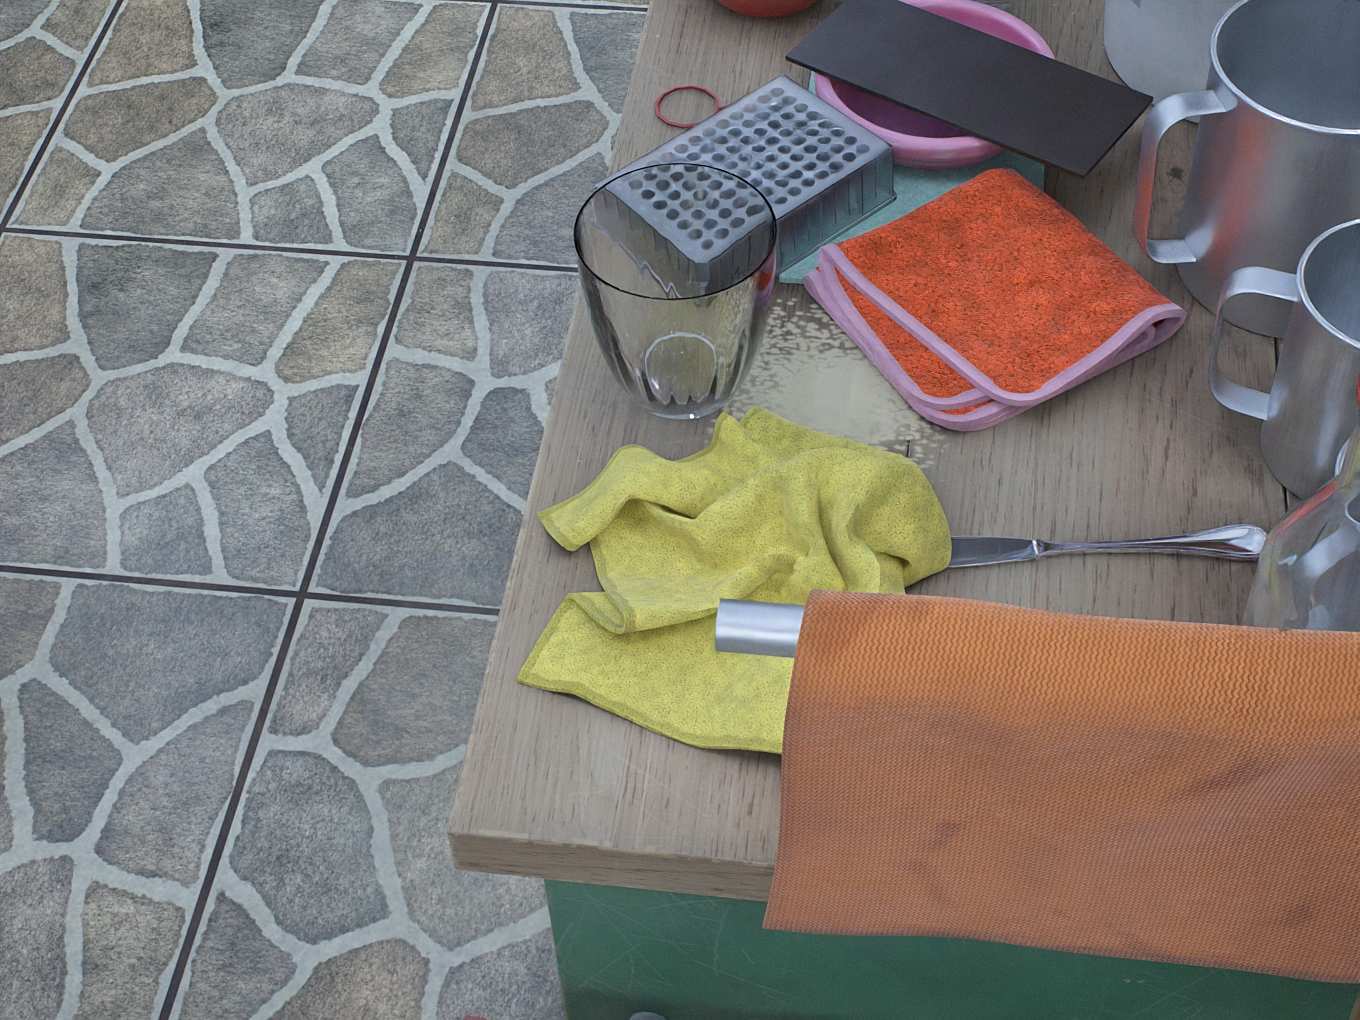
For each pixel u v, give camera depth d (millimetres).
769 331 997
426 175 2281
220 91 2389
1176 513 915
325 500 1974
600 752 841
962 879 662
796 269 1020
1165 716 584
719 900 870
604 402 969
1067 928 676
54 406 2066
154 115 2363
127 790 1766
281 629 1874
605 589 878
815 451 877
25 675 1848
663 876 823
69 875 1713
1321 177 910
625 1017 960
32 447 2030
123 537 1951
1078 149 1018
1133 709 584
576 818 821
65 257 2210
